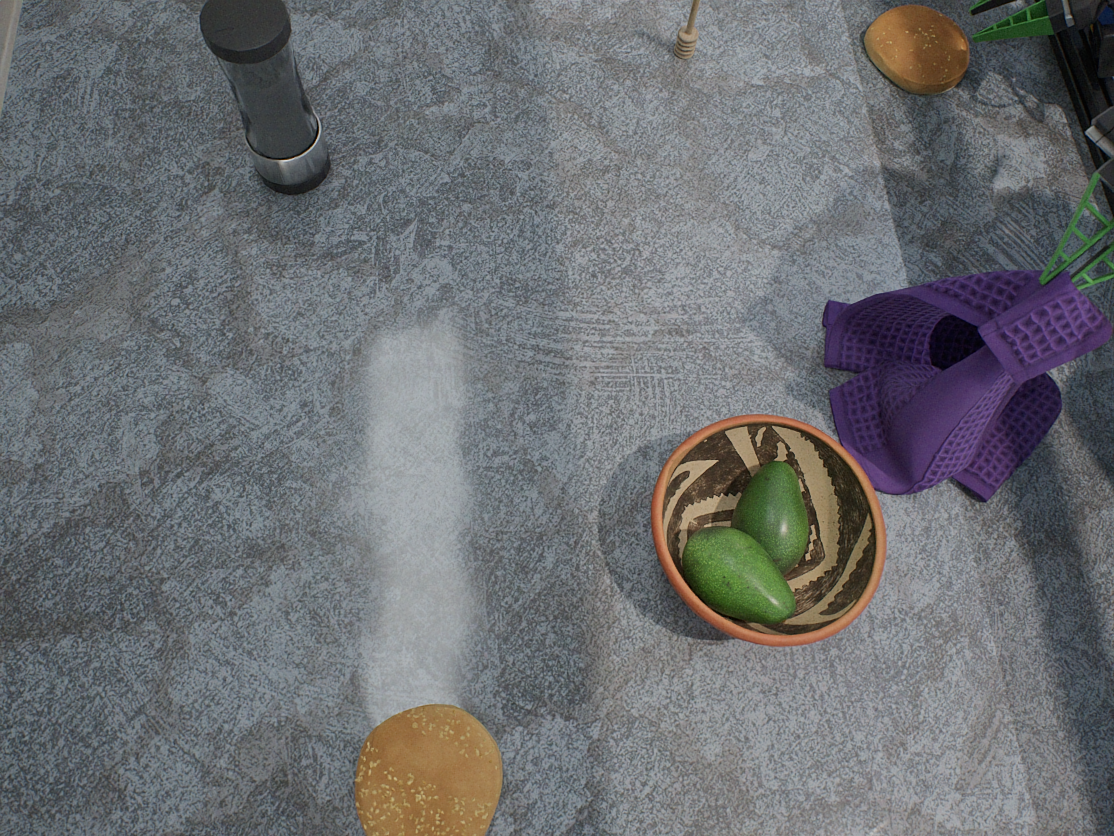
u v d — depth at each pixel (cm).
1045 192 86.5
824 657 69.3
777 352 78.5
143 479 71.0
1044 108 90.3
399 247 79.9
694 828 64.4
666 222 82.6
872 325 77.7
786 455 70.2
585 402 75.7
